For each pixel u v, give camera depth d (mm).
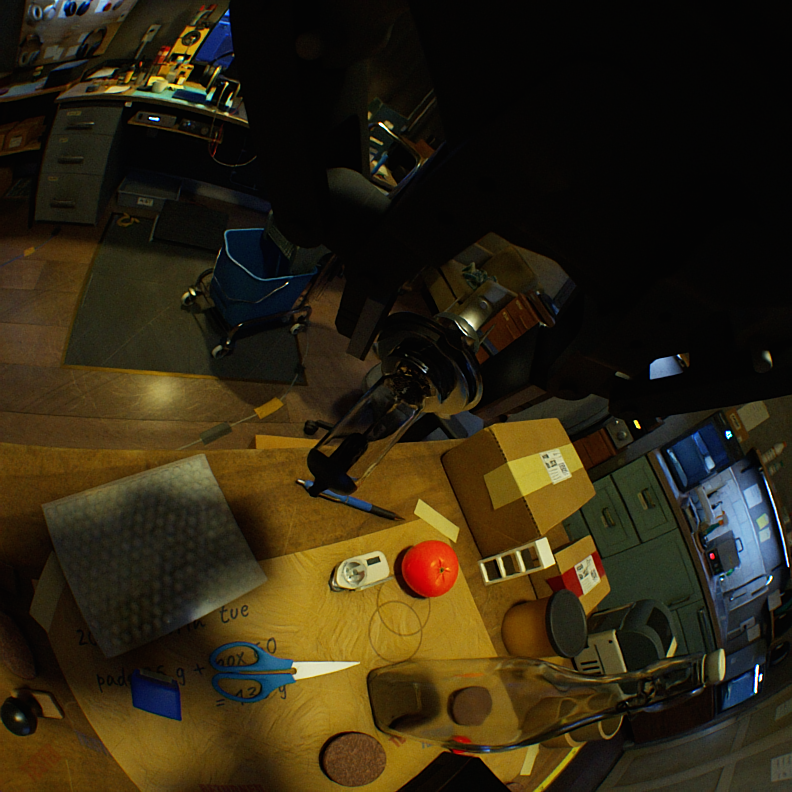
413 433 996
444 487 485
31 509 152
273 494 325
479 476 459
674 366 1863
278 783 143
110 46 497
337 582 297
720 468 1351
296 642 252
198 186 1699
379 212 72
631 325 53
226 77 901
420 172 61
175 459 277
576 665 418
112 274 1117
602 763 1079
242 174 1780
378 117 1514
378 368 1181
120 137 920
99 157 841
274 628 248
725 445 1343
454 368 103
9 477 143
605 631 412
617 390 83
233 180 1778
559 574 448
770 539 1244
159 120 864
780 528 1107
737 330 55
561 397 90
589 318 69
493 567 446
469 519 467
